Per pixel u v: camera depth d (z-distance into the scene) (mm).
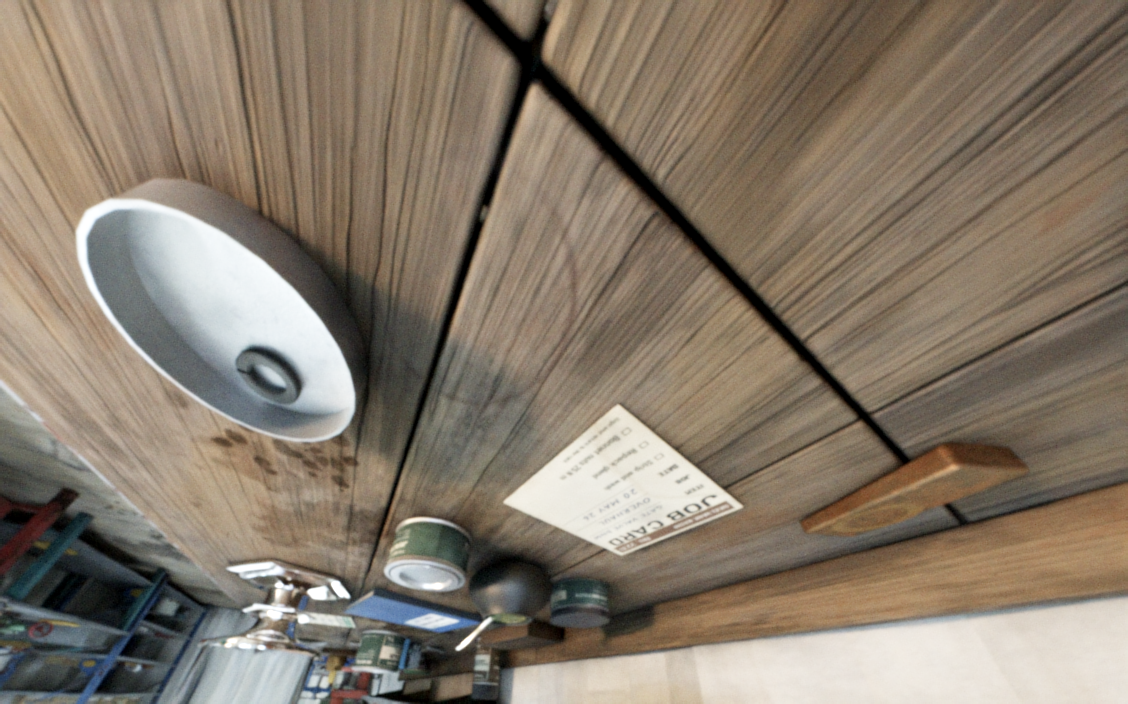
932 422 160
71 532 1600
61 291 126
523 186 94
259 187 97
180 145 90
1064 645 213
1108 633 198
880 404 152
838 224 97
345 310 124
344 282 118
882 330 123
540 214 99
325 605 577
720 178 91
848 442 174
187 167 94
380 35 74
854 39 71
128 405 178
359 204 99
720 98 78
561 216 99
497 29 78
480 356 141
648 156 88
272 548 351
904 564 256
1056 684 214
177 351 138
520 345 136
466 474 216
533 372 147
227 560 394
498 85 79
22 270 121
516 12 70
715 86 77
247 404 162
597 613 359
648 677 505
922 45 71
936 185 89
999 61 72
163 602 2816
